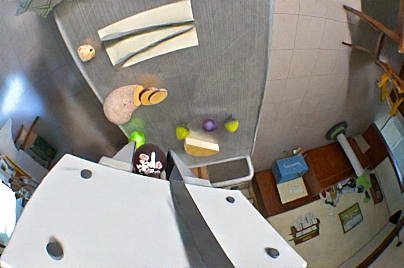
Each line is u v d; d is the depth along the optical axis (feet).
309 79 4.924
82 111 4.606
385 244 2.525
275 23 3.384
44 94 3.659
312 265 5.869
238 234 0.219
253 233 0.230
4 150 1.988
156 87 1.293
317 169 8.477
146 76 1.197
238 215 0.274
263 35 1.050
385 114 8.350
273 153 8.865
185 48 1.073
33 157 6.005
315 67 4.533
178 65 1.171
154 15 0.843
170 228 0.186
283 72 4.617
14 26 1.403
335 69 4.626
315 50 4.023
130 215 0.178
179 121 1.651
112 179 0.231
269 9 0.890
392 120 8.785
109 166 0.281
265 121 6.417
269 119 6.353
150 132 1.719
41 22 2.008
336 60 4.315
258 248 0.195
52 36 2.487
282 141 7.952
